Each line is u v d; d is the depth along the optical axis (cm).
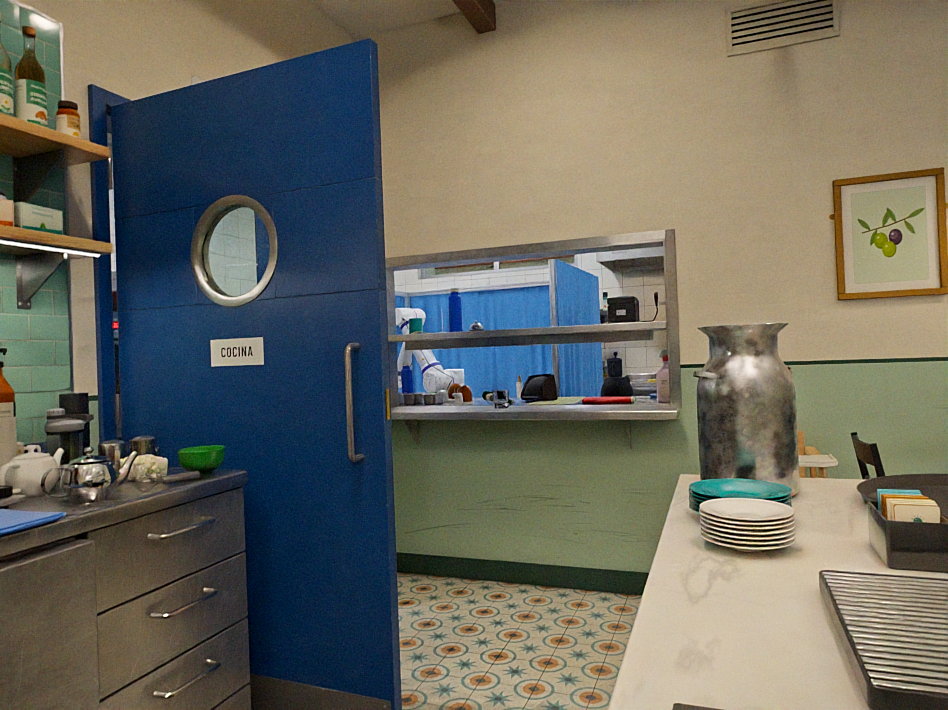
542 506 331.8
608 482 319.7
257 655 191.7
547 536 330.9
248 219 644.4
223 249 610.0
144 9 232.3
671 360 307.5
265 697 190.4
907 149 273.9
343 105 178.6
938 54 269.8
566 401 364.6
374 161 174.9
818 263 286.1
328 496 181.4
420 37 355.0
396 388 376.6
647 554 313.2
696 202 304.2
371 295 175.5
